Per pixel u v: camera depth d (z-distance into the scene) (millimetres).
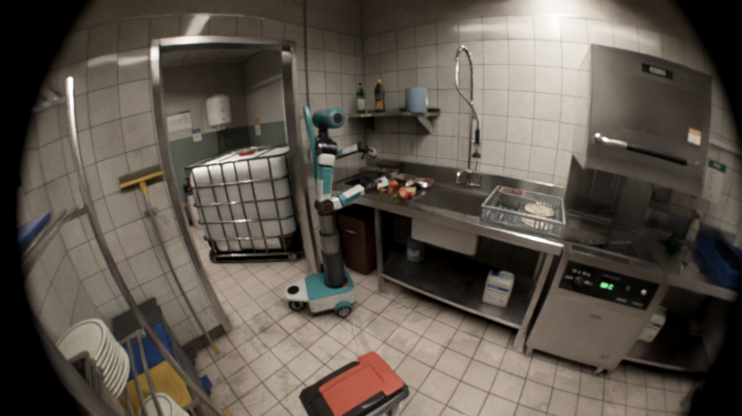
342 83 2101
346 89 2159
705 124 405
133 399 502
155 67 886
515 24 1325
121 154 870
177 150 3145
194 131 3305
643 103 606
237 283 2220
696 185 512
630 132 691
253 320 1779
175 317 1269
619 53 596
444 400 1177
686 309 958
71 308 496
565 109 1358
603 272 926
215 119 3261
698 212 797
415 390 1259
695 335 742
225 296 2023
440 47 1737
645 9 655
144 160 997
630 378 921
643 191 1077
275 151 2664
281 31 1473
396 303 2003
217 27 1099
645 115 617
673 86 473
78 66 480
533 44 1315
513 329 1620
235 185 2248
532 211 1465
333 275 1844
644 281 777
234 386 1199
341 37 1931
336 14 1805
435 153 2121
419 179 2104
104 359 255
